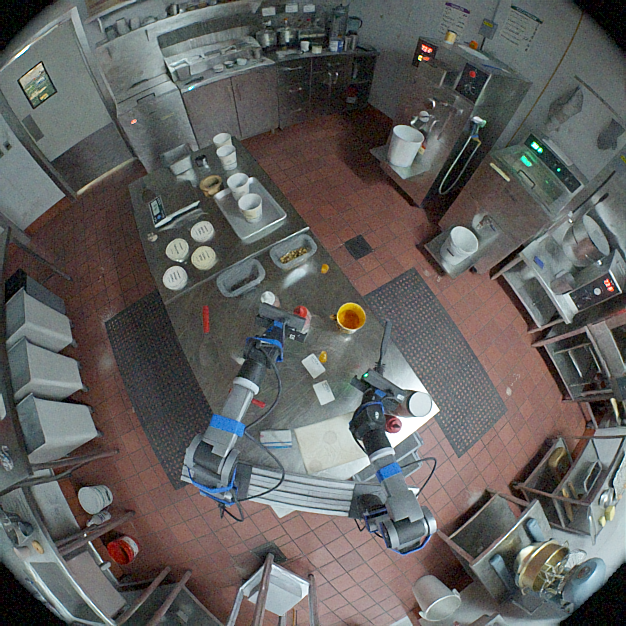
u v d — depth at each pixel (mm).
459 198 1773
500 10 808
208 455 413
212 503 1414
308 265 1030
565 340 1760
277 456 782
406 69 2032
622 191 945
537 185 1512
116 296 1893
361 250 2134
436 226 2285
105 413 1560
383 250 2148
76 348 1710
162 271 995
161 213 1064
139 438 1527
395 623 1031
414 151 1695
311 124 2768
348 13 1935
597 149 982
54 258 2000
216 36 1645
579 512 916
